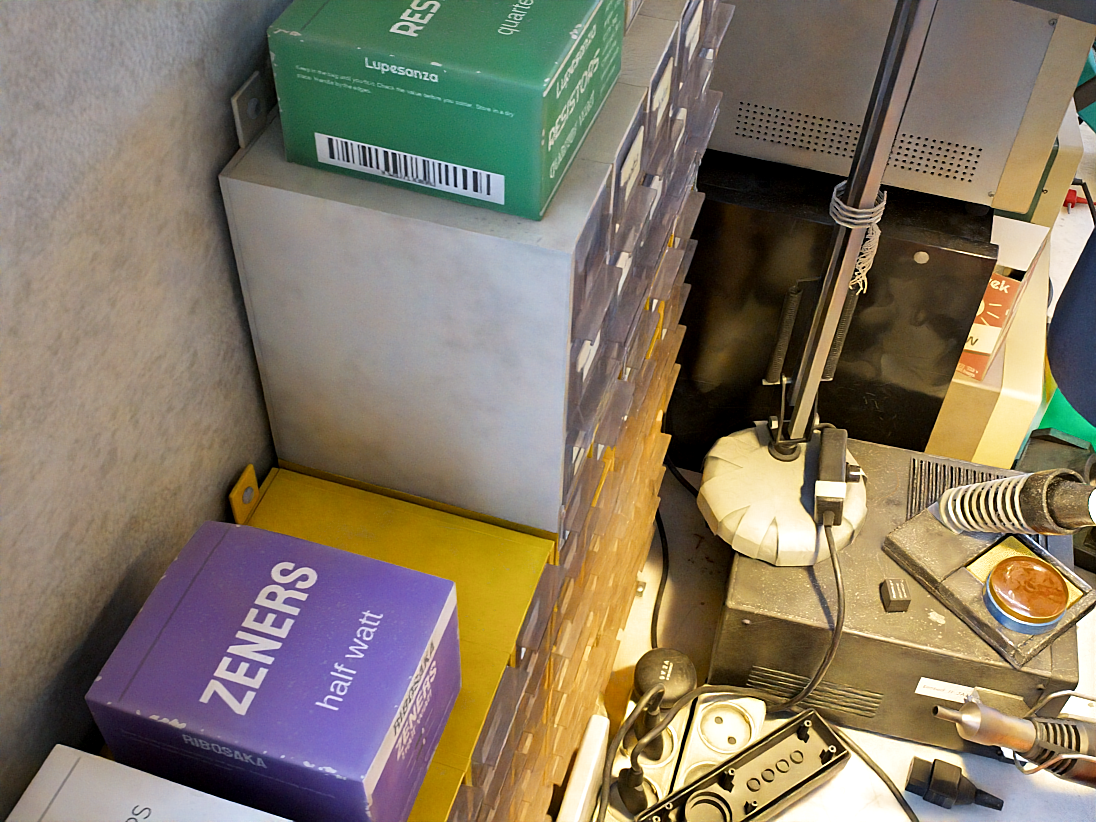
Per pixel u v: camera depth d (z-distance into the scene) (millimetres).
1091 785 822
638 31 577
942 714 801
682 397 1100
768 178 959
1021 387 1015
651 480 1013
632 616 1056
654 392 877
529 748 690
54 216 409
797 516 920
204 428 553
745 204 936
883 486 985
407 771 481
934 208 939
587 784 818
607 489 753
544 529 598
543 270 479
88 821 398
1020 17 808
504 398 539
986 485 886
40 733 479
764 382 912
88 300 440
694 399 1097
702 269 990
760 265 969
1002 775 966
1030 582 887
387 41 455
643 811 870
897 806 946
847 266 791
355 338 541
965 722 803
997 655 882
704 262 984
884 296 954
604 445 688
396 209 484
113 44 418
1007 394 1013
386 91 460
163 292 489
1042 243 973
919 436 1046
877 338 985
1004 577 888
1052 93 836
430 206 486
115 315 460
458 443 571
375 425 580
